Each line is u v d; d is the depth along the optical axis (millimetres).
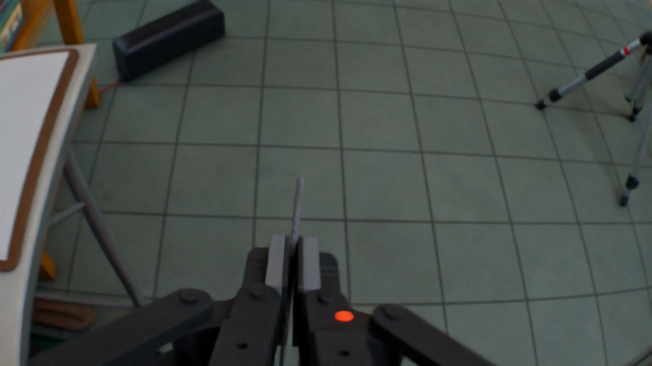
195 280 1066
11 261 314
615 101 1524
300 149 1280
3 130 374
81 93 418
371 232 1170
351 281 1099
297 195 195
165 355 142
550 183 1298
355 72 1447
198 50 1446
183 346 136
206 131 1285
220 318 140
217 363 108
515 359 1026
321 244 1142
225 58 1435
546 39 1652
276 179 1225
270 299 143
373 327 140
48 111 390
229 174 1220
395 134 1335
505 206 1243
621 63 1656
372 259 1133
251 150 1265
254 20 1539
